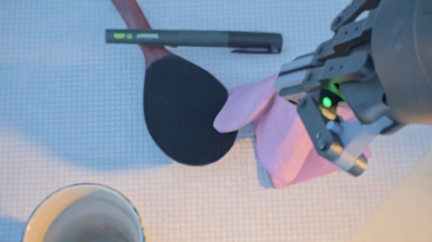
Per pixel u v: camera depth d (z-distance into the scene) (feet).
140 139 2.150
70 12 2.273
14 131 2.165
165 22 2.256
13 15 2.274
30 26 2.262
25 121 2.173
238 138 2.144
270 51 2.196
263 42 2.181
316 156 2.103
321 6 2.260
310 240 2.054
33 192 2.111
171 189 2.105
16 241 2.072
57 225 1.842
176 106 2.068
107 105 2.182
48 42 2.245
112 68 2.216
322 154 1.336
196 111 2.066
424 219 2.069
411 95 1.202
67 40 2.246
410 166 2.109
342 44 1.445
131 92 2.193
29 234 1.722
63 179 2.120
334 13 2.252
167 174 2.118
